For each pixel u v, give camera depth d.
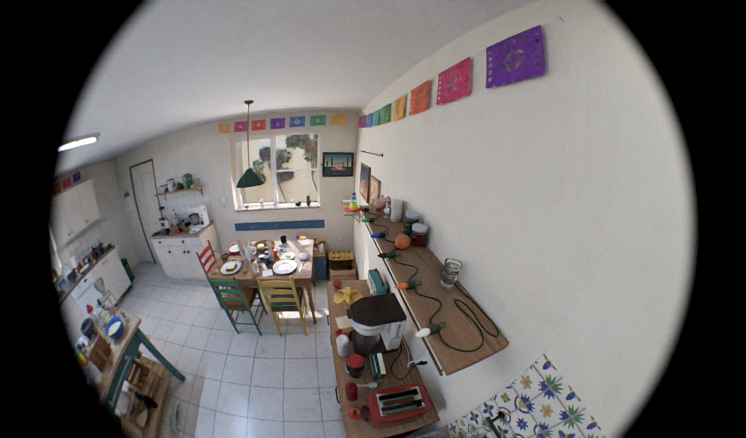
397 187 1.153
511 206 0.394
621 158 0.116
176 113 0.934
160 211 2.042
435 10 0.300
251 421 0.884
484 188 0.483
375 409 0.544
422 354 0.848
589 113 0.153
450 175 0.638
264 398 1.141
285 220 2.788
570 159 0.223
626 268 0.118
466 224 0.573
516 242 0.383
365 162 2.032
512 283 0.389
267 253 2.016
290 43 0.509
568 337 0.211
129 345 0.444
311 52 0.623
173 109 0.811
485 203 0.485
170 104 0.690
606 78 0.084
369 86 1.204
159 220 2.059
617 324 0.113
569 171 0.231
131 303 1.293
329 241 3.108
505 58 0.284
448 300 0.526
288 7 0.276
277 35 0.425
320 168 2.605
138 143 1.256
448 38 0.444
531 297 0.328
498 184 0.430
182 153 1.871
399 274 0.637
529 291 0.336
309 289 1.864
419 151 0.848
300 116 2.150
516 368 0.322
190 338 1.407
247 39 0.391
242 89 0.957
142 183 1.722
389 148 1.254
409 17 0.360
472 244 0.546
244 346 1.604
